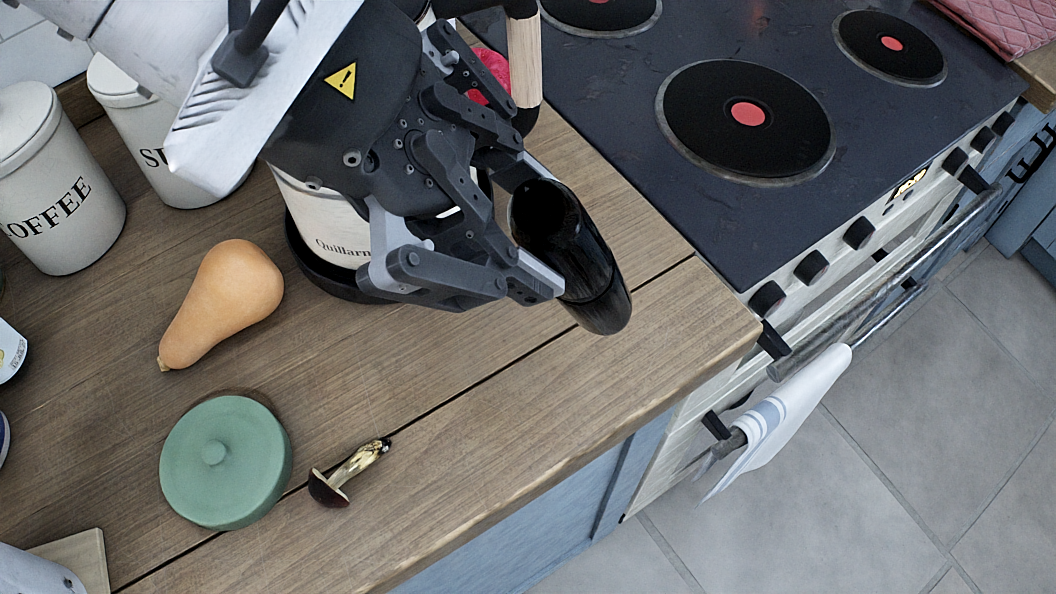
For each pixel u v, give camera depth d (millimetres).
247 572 403
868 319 1257
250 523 418
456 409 469
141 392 473
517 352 494
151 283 530
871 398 1465
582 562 1277
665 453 908
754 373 875
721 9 763
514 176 317
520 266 287
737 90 663
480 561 748
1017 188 1489
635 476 871
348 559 410
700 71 679
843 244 666
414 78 216
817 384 887
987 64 731
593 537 1105
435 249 275
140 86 191
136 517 419
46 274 536
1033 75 717
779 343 651
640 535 1307
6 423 446
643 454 784
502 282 262
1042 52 747
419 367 487
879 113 663
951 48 744
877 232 715
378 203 235
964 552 1251
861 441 1407
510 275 280
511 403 472
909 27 751
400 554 412
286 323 508
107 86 453
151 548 408
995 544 1255
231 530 416
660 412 499
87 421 458
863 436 1413
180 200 560
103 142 631
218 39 169
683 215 578
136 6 158
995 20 748
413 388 478
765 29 742
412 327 506
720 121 635
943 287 1642
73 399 468
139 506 424
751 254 555
